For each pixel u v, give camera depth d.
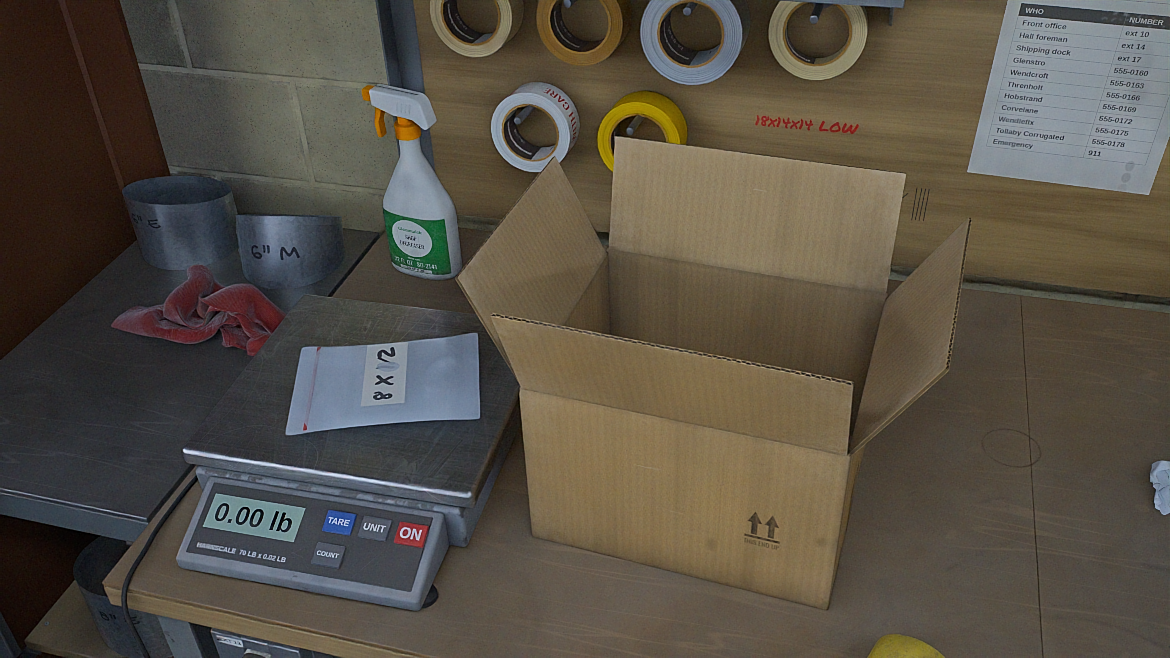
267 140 1.731
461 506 1.070
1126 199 1.362
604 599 1.060
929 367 0.877
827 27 1.341
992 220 1.428
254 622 1.064
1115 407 1.256
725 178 1.121
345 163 1.715
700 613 1.042
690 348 1.235
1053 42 1.276
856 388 1.187
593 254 1.170
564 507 1.083
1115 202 1.368
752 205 1.121
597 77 1.467
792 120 1.424
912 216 1.456
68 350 1.490
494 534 1.134
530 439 1.043
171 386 1.418
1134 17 1.236
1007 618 1.024
